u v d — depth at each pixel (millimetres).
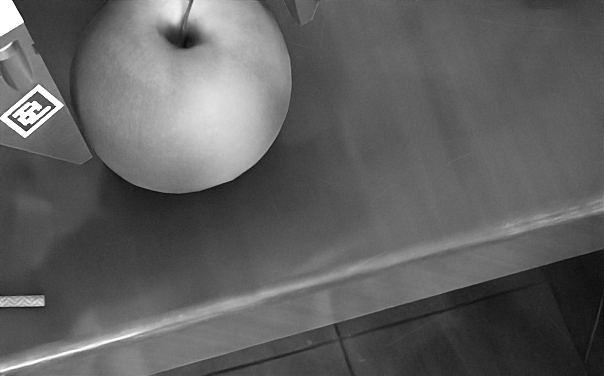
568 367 1209
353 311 475
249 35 436
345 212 468
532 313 1234
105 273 459
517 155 476
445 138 480
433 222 465
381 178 473
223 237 464
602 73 491
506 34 500
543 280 1248
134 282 457
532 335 1224
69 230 467
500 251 471
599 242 484
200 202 471
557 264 1149
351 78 493
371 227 465
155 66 427
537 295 1242
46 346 448
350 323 1234
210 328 458
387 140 480
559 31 500
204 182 448
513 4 506
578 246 482
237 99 431
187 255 462
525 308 1236
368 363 1215
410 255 461
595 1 505
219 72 428
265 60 437
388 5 507
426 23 503
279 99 443
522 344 1220
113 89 430
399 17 504
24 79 411
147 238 465
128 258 462
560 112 484
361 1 508
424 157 477
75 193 474
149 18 436
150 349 458
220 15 436
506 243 468
